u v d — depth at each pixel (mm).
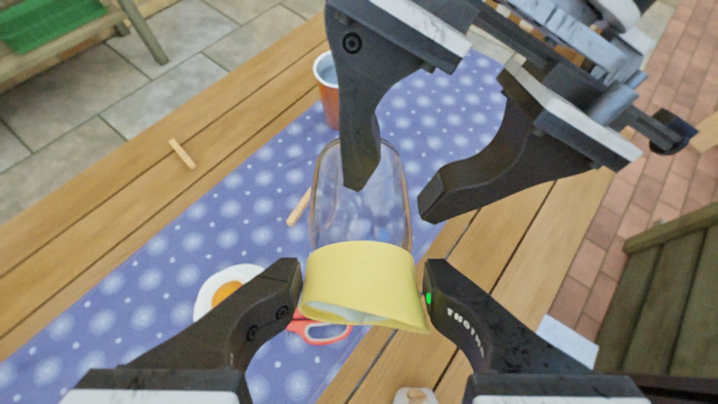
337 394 414
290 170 567
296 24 1884
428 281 135
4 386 400
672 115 119
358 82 106
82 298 452
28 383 403
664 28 2042
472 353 117
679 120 118
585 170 124
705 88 1796
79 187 533
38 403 394
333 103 539
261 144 591
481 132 628
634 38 99
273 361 427
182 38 1780
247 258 490
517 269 503
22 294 451
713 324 780
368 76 105
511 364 93
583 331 1158
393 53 99
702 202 1441
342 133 121
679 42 1980
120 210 517
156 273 473
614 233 1347
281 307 127
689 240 1039
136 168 555
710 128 1505
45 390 400
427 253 508
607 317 1154
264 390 411
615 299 1180
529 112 106
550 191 581
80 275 472
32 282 459
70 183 535
